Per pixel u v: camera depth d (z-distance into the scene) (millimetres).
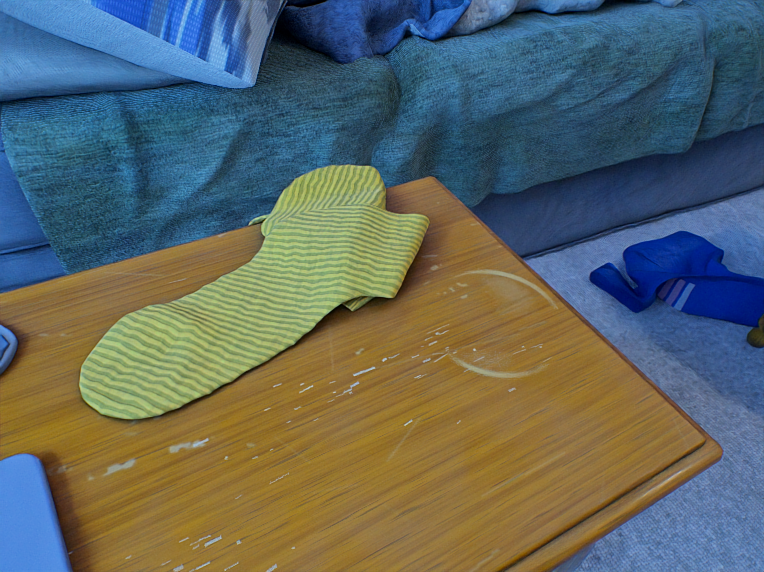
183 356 316
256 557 244
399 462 280
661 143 962
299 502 263
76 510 256
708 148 1141
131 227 644
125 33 487
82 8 473
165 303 355
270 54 686
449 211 441
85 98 591
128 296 358
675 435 298
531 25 789
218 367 314
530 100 770
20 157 550
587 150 900
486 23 761
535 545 253
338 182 436
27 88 548
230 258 389
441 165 804
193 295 355
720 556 711
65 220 606
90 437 283
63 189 583
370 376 319
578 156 900
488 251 406
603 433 297
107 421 290
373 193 421
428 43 745
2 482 256
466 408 305
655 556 707
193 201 656
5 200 581
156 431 287
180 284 368
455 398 310
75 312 346
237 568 240
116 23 480
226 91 623
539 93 771
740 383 918
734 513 753
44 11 481
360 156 715
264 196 690
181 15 475
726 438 840
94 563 239
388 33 739
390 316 354
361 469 276
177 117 597
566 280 1089
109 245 648
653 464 285
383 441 288
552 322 356
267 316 344
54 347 325
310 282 360
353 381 315
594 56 792
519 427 298
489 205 972
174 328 327
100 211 618
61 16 483
